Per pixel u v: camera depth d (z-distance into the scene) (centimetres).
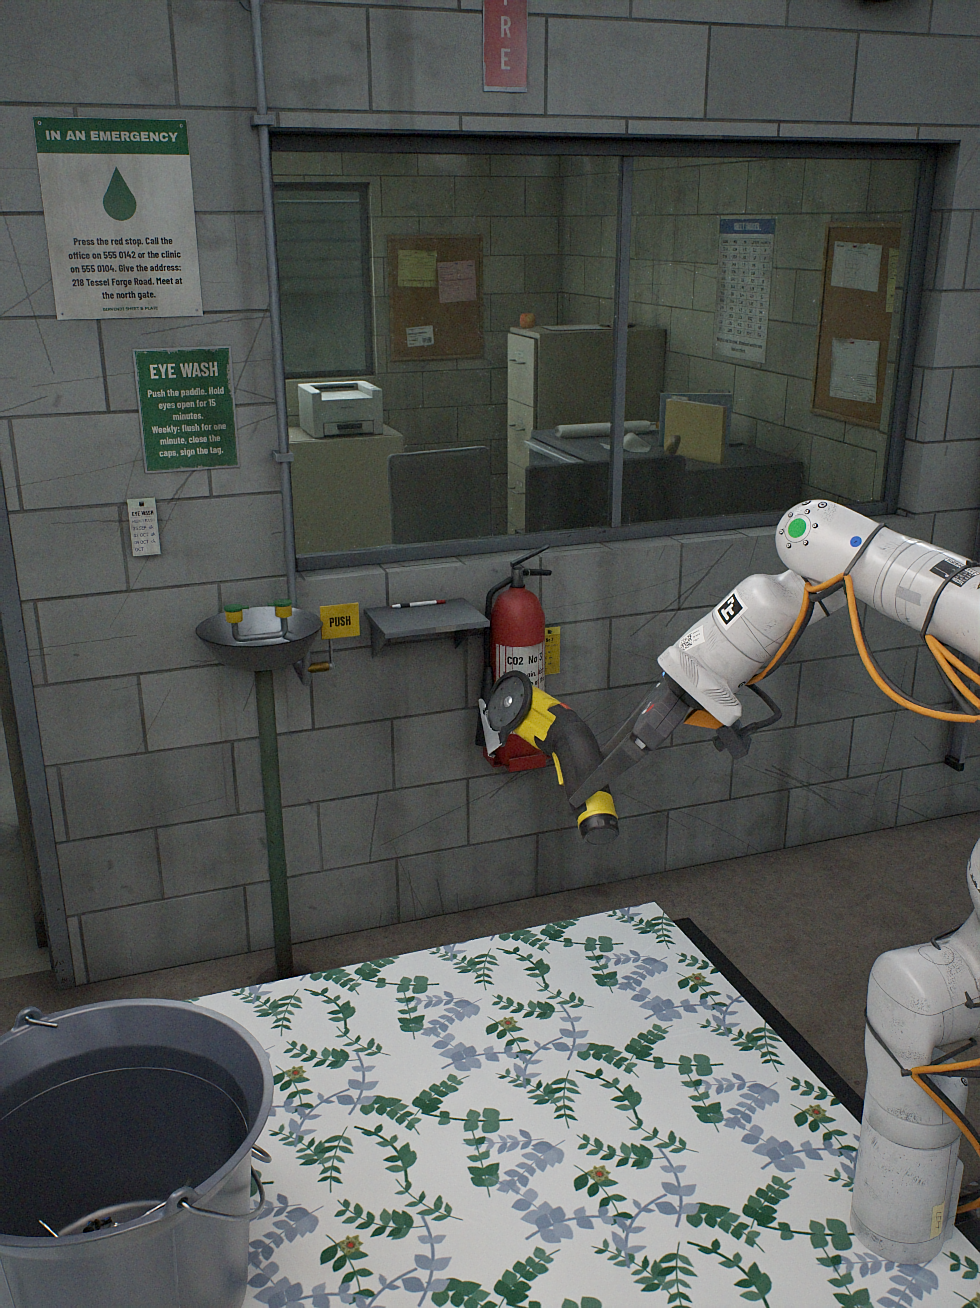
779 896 339.3
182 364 261.0
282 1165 131.2
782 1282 116.4
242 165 252.5
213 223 254.3
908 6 290.5
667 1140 134.4
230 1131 118.8
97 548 268.0
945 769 376.5
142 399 260.6
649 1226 123.0
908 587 97.0
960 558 96.3
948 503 343.2
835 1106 139.4
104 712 280.7
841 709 354.6
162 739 287.5
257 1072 112.8
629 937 172.4
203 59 243.7
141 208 248.4
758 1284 116.2
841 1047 277.5
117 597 273.0
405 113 260.0
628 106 275.6
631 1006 157.3
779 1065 146.2
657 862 350.1
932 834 373.0
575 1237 121.7
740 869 353.5
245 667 261.0
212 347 262.0
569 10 264.4
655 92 276.7
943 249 317.5
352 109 256.1
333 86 253.4
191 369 262.0
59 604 269.2
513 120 268.1
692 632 113.3
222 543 277.0
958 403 333.1
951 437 336.0
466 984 162.0
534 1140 134.5
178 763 290.9
